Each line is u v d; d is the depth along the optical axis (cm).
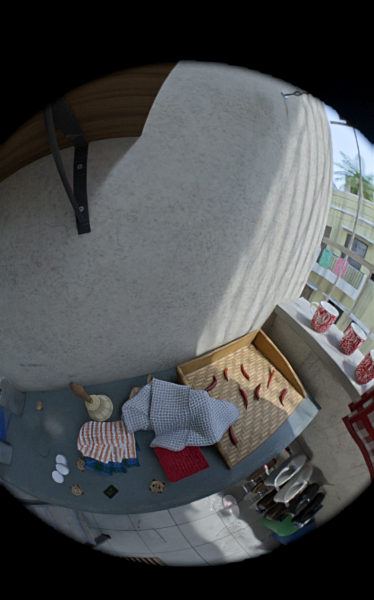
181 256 26.9
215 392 39.1
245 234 28.4
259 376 43.1
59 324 24.6
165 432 29.0
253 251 32.1
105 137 8.6
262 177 20.3
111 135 8.5
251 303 44.7
